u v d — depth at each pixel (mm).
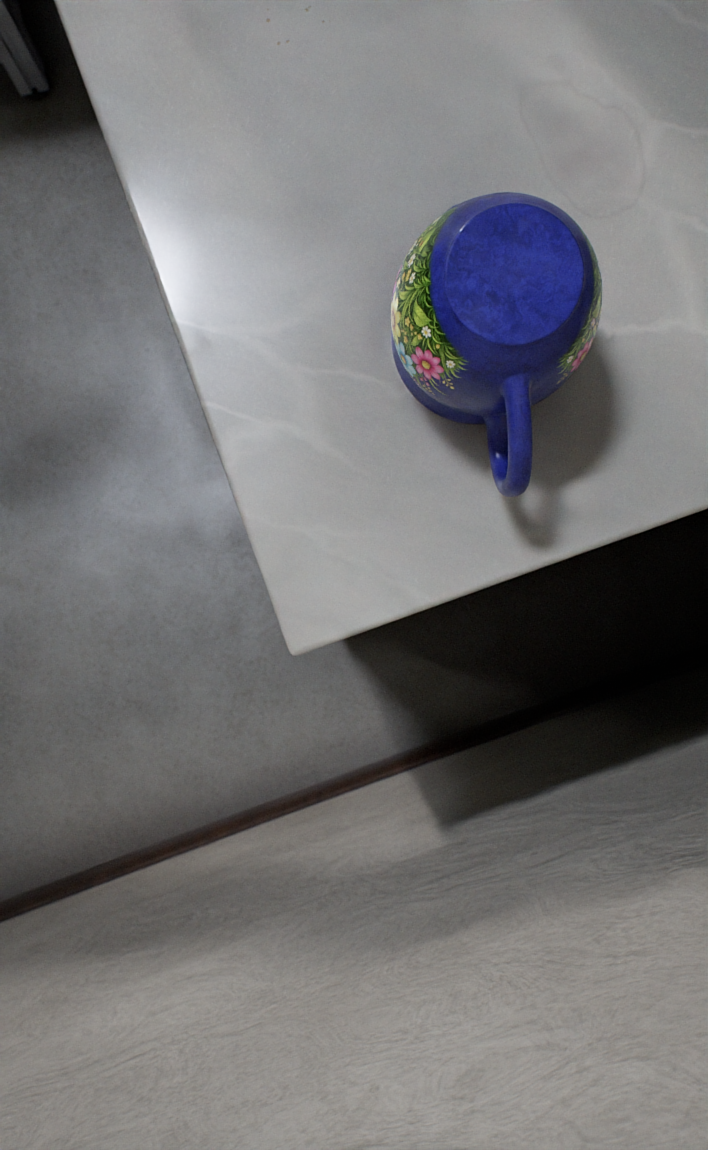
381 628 1518
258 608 1522
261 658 1518
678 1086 407
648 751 1014
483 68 613
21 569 1529
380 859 962
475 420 597
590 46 613
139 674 1520
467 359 497
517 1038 497
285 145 613
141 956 933
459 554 601
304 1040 592
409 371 548
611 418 603
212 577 1525
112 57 617
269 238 611
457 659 1514
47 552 1530
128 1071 650
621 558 1518
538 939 614
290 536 602
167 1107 570
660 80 612
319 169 612
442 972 617
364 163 612
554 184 610
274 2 617
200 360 608
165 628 1522
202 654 1520
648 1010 478
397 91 613
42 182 1555
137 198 613
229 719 1515
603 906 631
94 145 1557
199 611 1523
